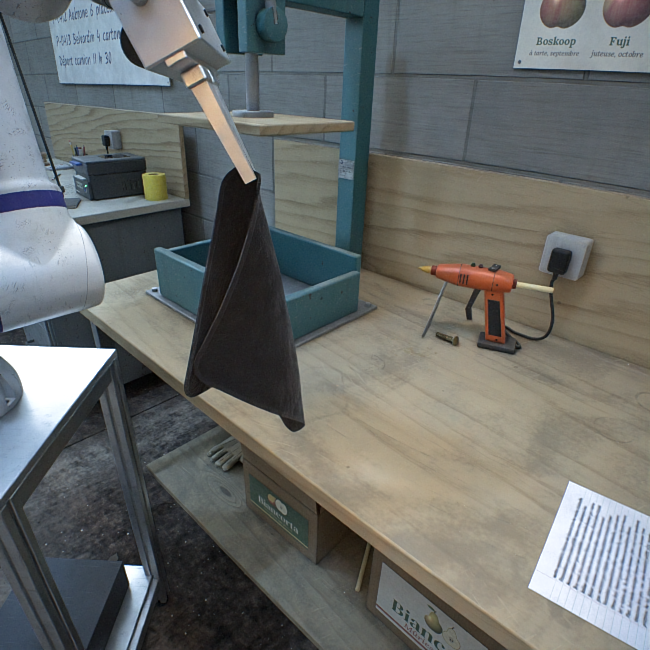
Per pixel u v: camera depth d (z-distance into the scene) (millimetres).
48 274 728
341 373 905
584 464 702
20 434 710
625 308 953
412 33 1157
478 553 560
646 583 525
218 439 1675
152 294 1183
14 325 735
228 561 1459
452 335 1061
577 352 1012
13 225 698
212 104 351
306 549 1248
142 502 1117
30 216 711
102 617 1059
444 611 924
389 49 1215
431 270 1004
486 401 839
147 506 1152
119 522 1570
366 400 830
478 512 616
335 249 1161
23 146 721
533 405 833
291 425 543
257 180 389
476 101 1105
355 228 1332
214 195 1985
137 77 2080
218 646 1229
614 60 886
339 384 871
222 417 785
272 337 435
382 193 1285
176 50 304
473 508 621
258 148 1696
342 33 1296
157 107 2074
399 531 585
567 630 477
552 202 986
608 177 967
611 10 862
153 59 305
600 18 878
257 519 1372
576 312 1026
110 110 2222
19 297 706
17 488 639
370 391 855
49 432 718
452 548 565
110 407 981
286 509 1245
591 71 924
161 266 1124
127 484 1082
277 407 455
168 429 2006
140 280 1282
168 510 1625
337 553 1281
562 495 645
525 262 1071
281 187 1560
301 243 1236
